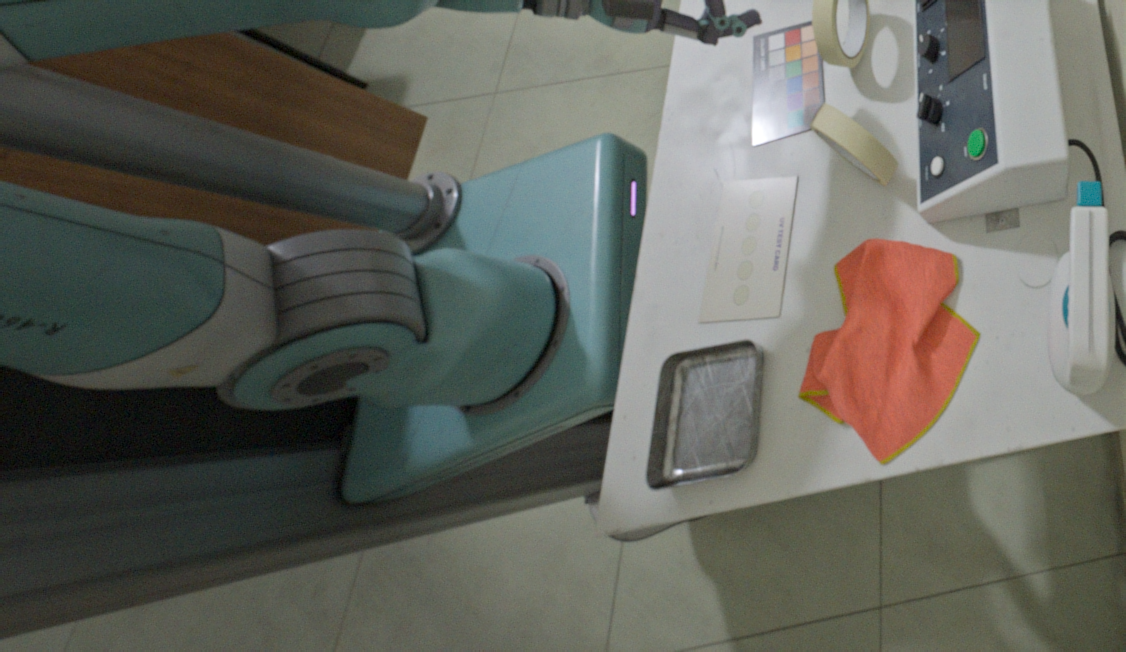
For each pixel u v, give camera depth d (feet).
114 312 1.060
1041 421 1.616
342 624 3.469
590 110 4.757
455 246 2.041
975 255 1.795
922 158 1.754
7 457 1.233
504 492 2.268
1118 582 3.511
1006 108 1.571
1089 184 1.008
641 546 3.603
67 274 1.002
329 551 1.826
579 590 3.519
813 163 1.916
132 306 1.079
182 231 1.176
